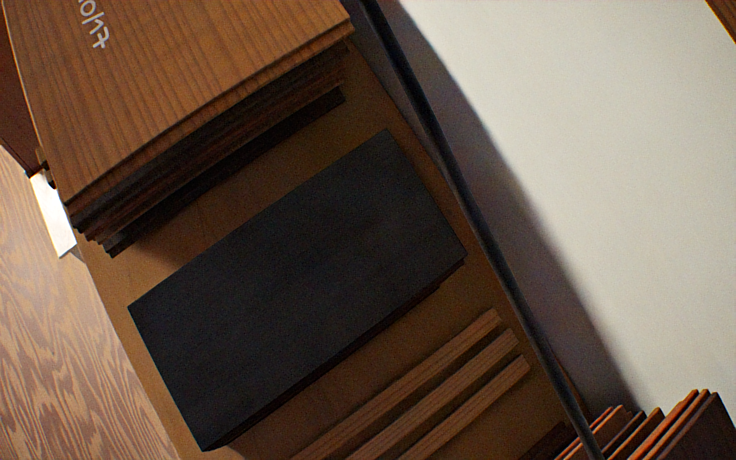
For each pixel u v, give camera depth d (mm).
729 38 176
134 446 1653
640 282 302
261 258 350
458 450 417
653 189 257
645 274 294
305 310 346
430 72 400
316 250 356
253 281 346
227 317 339
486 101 355
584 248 338
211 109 348
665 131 232
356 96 477
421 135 469
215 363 331
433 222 369
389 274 357
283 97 398
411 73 166
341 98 457
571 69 269
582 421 192
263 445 402
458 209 464
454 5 330
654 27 208
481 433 422
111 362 1708
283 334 341
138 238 412
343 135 467
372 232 363
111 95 338
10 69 1256
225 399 327
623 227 293
